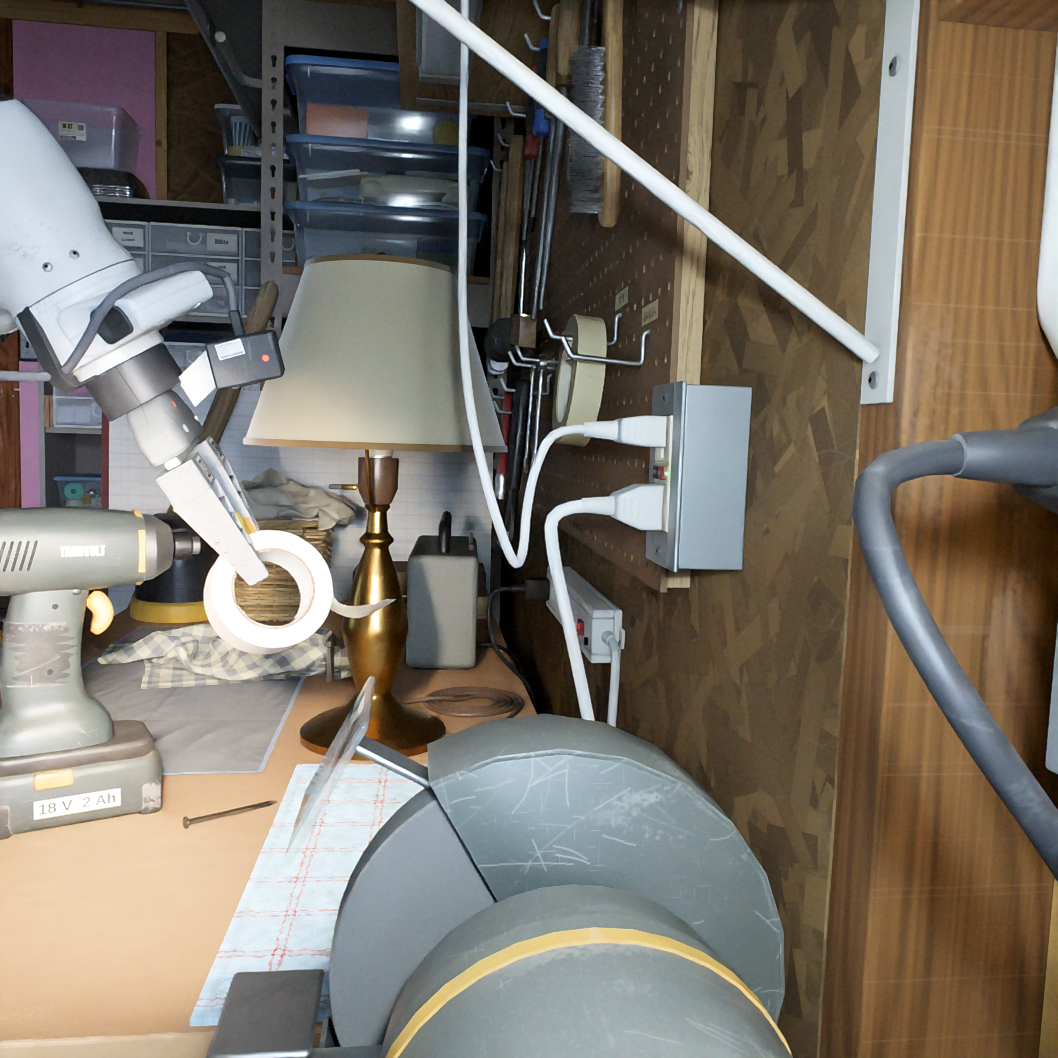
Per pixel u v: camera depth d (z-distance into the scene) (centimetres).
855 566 41.9
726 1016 22.1
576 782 31.3
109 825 69.4
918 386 38.0
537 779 31.1
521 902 26.9
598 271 90.8
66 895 58.8
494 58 36.2
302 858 64.0
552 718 34.5
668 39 66.7
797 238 49.1
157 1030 45.9
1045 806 15.7
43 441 312.0
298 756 85.5
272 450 171.9
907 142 37.7
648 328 70.7
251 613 143.5
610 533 82.7
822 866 44.6
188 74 336.1
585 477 95.4
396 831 31.8
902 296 38.3
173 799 74.6
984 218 37.7
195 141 338.7
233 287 63.8
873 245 40.0
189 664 110.6
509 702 103.5
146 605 141.8
